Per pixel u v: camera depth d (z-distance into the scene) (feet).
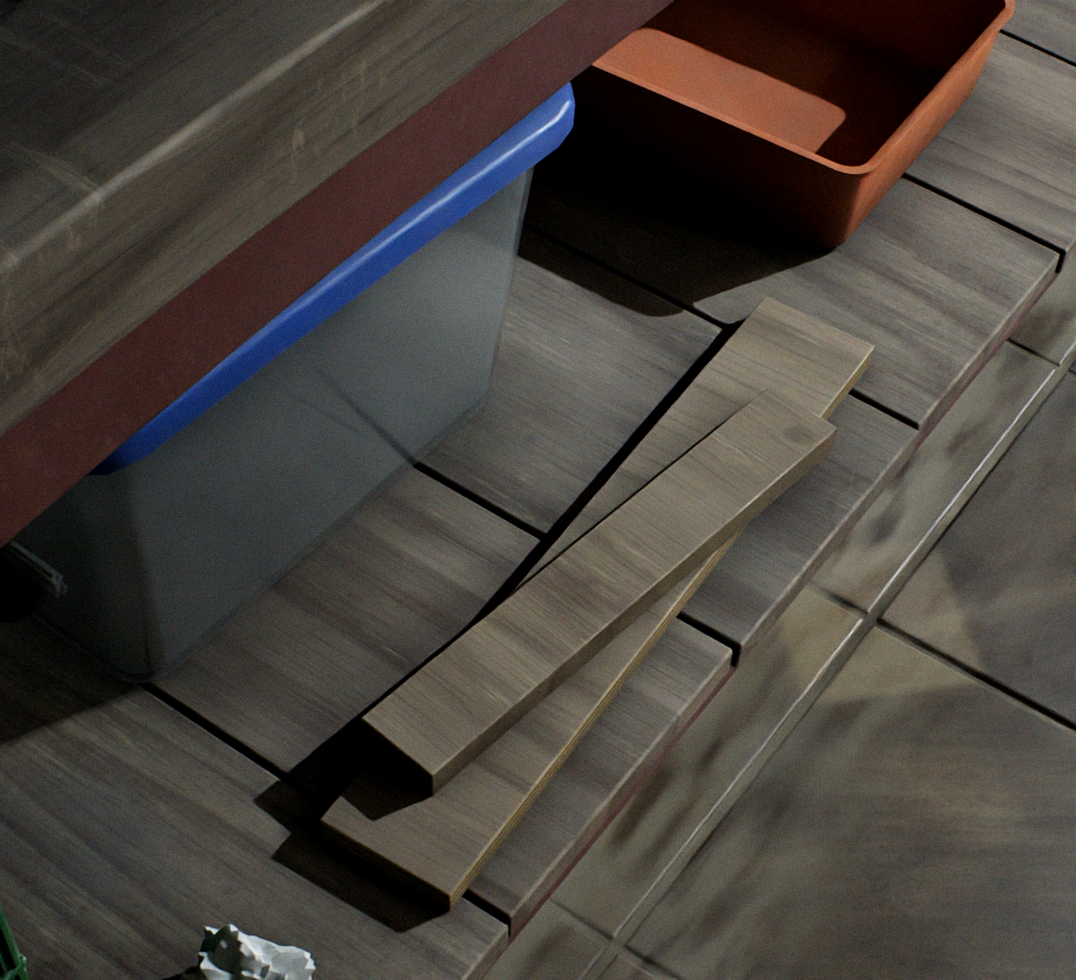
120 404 1.399
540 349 3.563
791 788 3.803
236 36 1.110
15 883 2.725
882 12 4.244
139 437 2.438
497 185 2.881
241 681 3.010
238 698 2.988
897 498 4.333
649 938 3.549
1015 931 3.655
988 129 4.173
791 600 3.330
